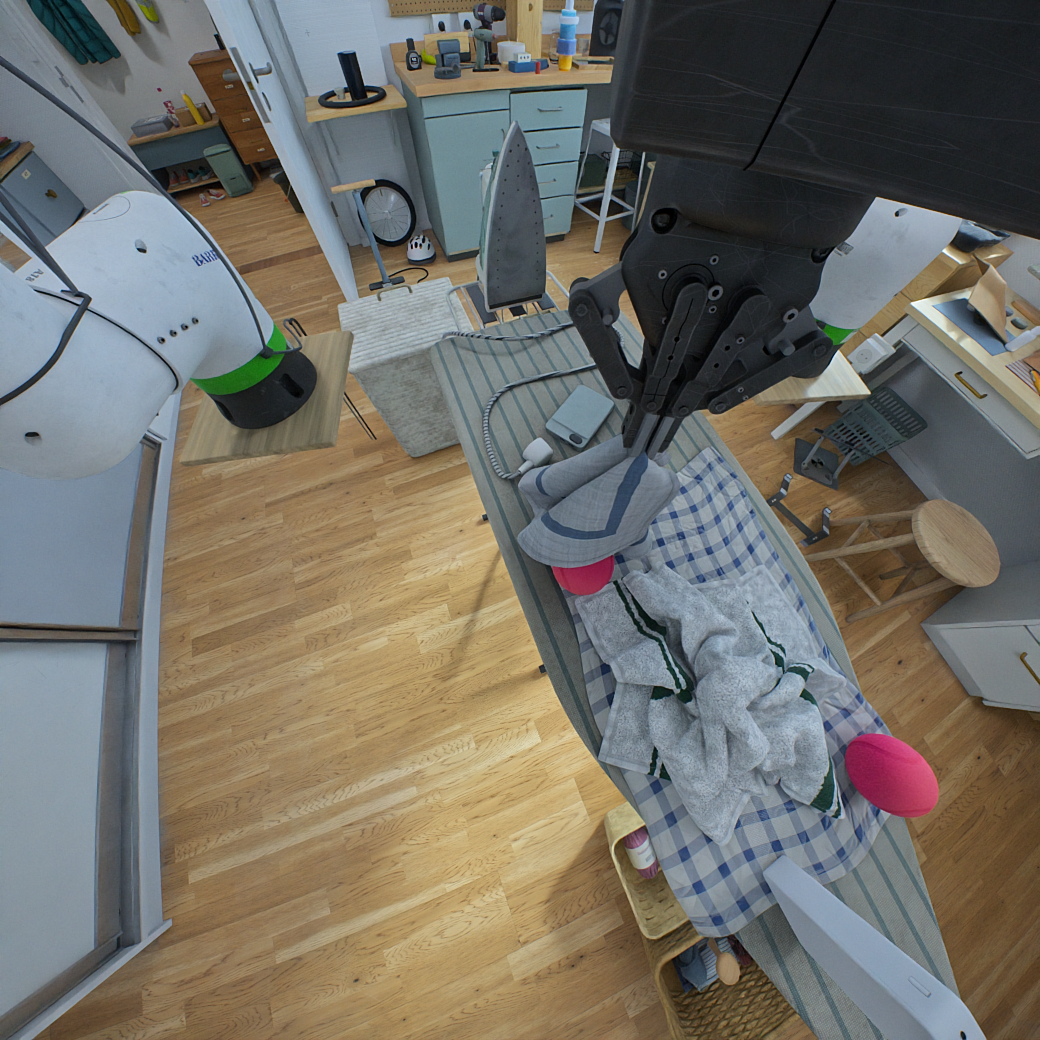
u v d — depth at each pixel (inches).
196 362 12.25
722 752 10.21
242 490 53.71
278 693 41.05
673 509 16.45
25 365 6.88
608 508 9.43
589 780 37.98
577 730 12.52
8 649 27.96
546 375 19.80
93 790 30.36
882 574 48.61
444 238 74.61
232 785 36.28
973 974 28.45
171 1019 26.57
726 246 4.30
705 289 4.53
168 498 52.73
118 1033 25.66
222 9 30.31
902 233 12.57
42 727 28.39
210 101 85.53
